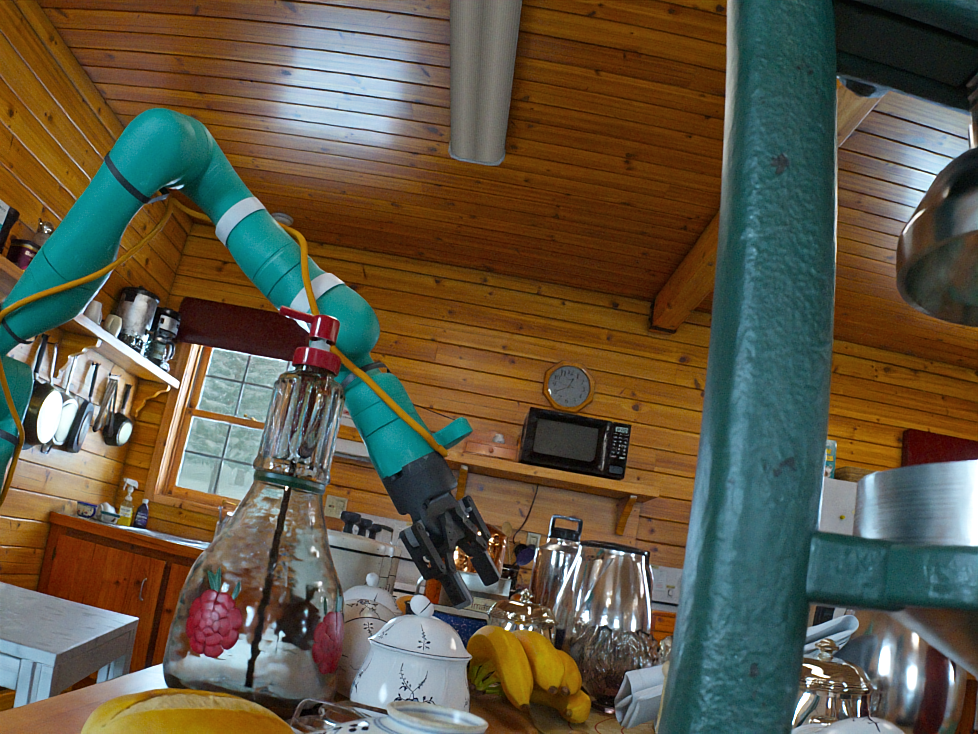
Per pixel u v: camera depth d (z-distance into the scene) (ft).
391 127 10.053
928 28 0.789
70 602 3.508
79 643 2.645
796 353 0.667
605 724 2.656
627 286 13.942
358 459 13.577
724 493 0.650
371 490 13.518
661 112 8.624
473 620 3.501
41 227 9.149
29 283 2.807
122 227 2.773
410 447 2.698
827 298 0.688
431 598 5.304
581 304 14.462
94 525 10.972
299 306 2.732
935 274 0.875
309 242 14.555
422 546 2.560
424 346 14.179
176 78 9.567
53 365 10.038
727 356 0.693
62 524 10.954
